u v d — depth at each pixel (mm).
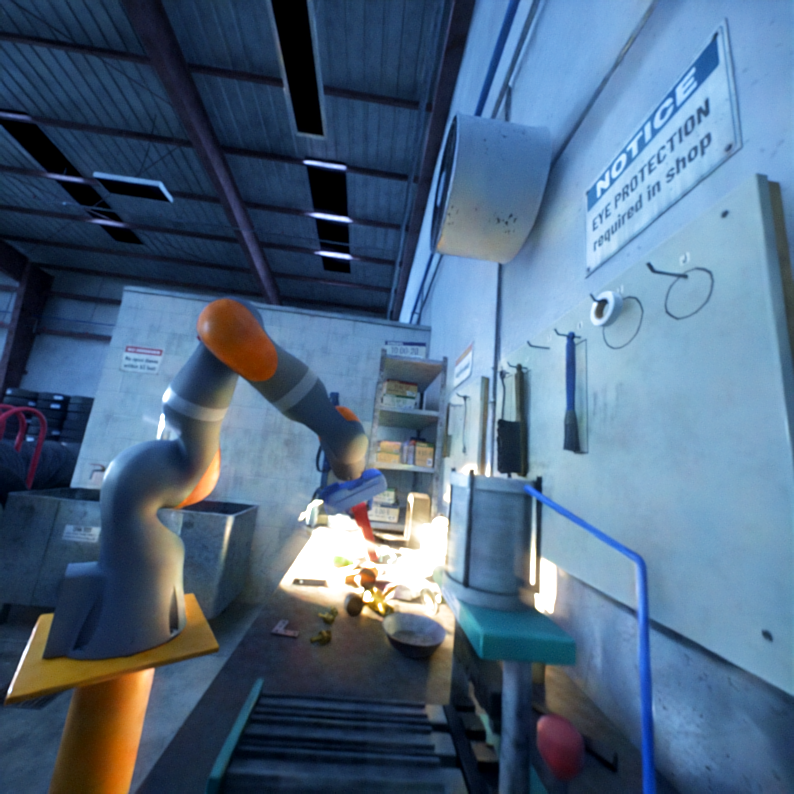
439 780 356
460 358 2009
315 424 826
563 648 327
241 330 682
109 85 6442
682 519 481
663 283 562
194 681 1777
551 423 856
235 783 330
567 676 687
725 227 468
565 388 812
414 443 2385
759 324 412
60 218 9857
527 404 1000
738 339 434
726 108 524
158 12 5145
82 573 705
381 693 575
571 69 1053
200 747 436
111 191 6486
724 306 457
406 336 3279
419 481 2969
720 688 443
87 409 11245
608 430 650
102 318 12878
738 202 454
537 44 1367
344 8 5077
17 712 1467
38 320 12618
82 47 5634
